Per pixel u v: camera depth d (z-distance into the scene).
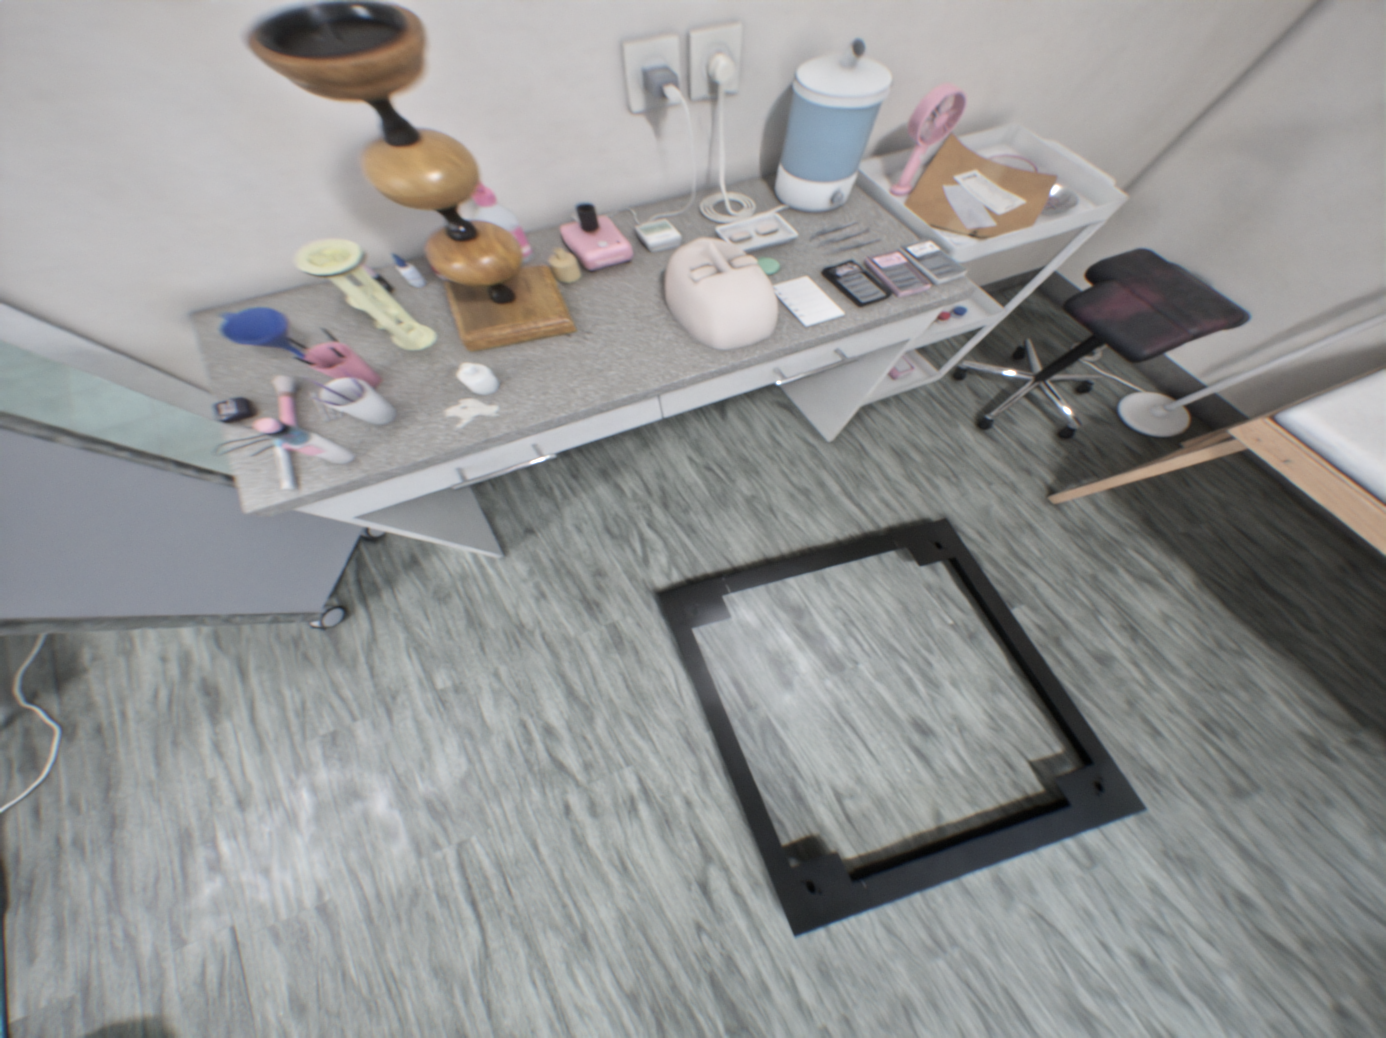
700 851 1.053
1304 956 0.995
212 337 0.676
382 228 0.685
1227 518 1.407
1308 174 1.090
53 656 1.198
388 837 1.054
